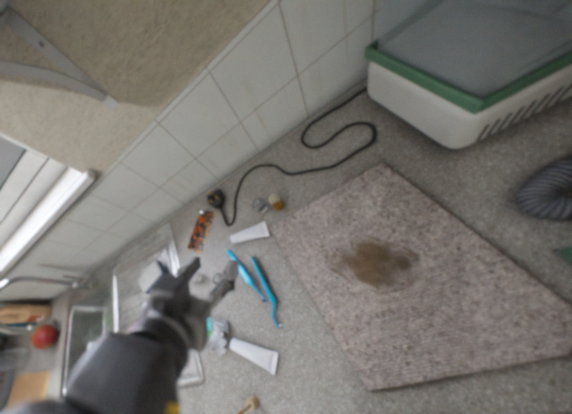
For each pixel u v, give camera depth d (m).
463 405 0.283
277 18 0.372
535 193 0.284
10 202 0.725
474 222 0.328
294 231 0.483
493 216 0.318
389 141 0.433
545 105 0.298
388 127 0.442
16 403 1.060
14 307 1.078
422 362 0.309
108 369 0.106
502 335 0.276
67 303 1.075
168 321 0.142
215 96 0.461
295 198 0.516
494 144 0.341
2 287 0.722
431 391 0.302
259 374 0.442
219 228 0.630
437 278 0.326
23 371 1.137
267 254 0.514
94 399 0.098
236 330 0.502
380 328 0.347
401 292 0.346
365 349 0.350
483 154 0.345
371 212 0.405
